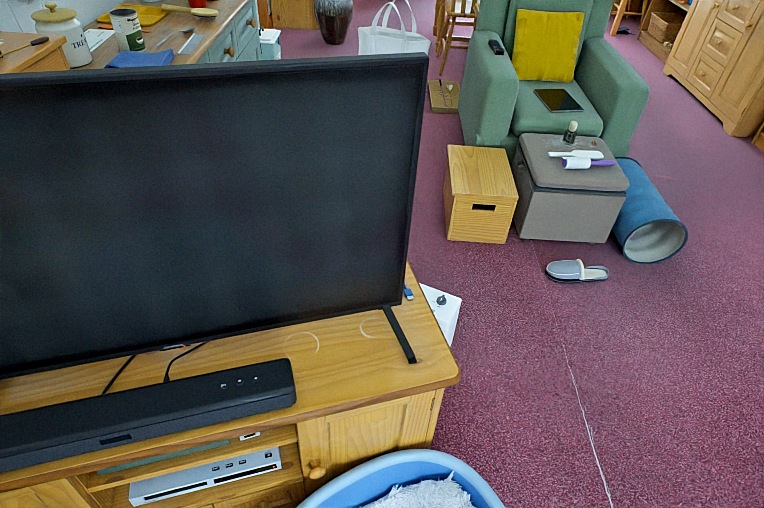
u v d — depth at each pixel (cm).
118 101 64.0
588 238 219.7
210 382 91.7
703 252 226.1
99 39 156.7
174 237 80.2
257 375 93.4
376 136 78.7
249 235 84.3
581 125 230.2
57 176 68.1
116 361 101.2
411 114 77.9
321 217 86.2
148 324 91.0
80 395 95.0
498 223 215.2
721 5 333.9
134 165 70.3
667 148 301.4
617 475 144.5
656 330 188.3
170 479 109.8
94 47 151.4
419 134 80.8
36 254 75.0
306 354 105.1
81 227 74.2
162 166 71.6
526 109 234.9
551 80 259.2
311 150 76.9
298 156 77.0
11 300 79.1
